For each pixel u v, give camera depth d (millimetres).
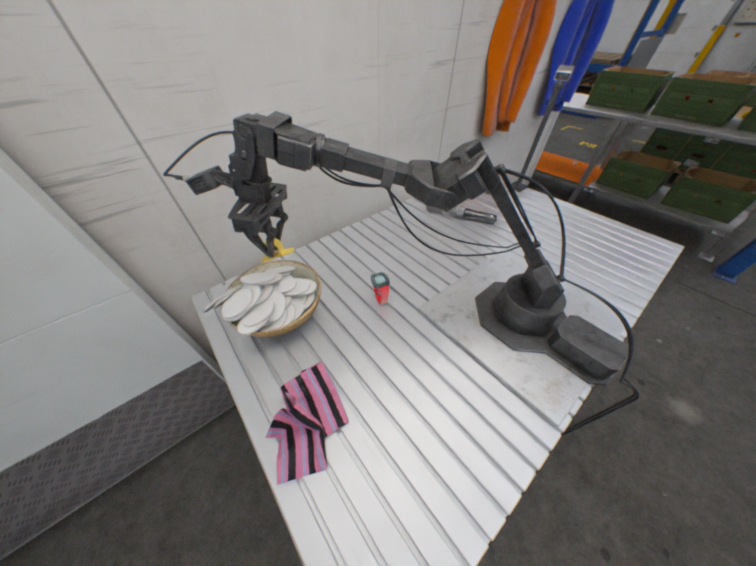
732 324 1527
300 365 551
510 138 1673
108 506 989
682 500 983
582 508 971
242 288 567
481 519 381
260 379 531
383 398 502
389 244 835
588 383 503
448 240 846
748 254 1671
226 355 569
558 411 471
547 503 982
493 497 400
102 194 619
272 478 417
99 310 655
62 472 844
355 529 375
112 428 871
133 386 835
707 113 1719
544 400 485
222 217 822
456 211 920
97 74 518
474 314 624
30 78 474
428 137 1200
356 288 703
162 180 676
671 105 1823
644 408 1211
